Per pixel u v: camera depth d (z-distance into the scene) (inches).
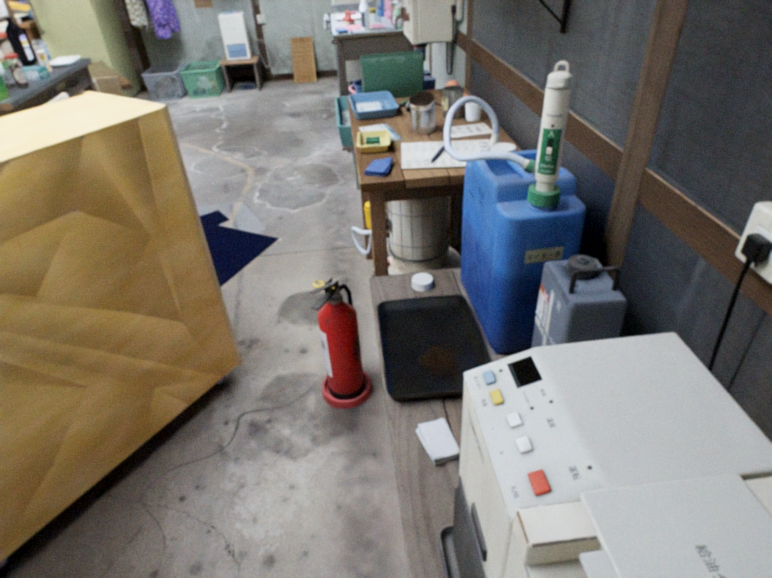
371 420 68.64
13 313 46.88
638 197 39.41
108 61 193.05
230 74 216.17
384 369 46.84
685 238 34.35
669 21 33.67
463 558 28.92
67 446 55.26
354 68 196.60
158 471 63.86
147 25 192.40
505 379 24.16
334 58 223.46
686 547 16.48
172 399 65.95
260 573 53.07
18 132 48.96
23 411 50.19
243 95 208.68
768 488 18.36
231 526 57.44
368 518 57.37
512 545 19.20
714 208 31.45
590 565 16.22
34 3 180.29
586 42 45.18
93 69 180.54
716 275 31.87
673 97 34.23
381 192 59.06
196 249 62.41
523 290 44.89
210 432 68.43
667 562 16.14
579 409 21.72
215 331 68.97
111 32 196.36
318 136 162.99
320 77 226.75
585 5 44.69
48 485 54.67
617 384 22.75
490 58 73.04
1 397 48.07
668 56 34.13
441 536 34.79
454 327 52.78
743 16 27.76
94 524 58.51
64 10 182.38
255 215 120.00
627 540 16.76
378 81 81.60
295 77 219.44
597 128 44.78
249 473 62.94
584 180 48.22
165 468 64.17
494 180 43.25
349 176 135.75
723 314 31.60
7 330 46.86
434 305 55.68
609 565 16.19
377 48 134.88
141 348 59.73
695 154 32.65
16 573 54.40
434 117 68.11
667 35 34.02
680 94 33.50
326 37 218.40
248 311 89.80
